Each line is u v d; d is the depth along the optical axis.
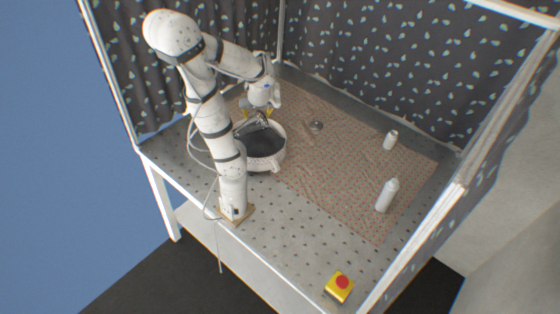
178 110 1.569
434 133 1.572
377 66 1.568
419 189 1.375
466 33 1.255
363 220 1.259
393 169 1.439
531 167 1.393
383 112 1.724
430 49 1.386
